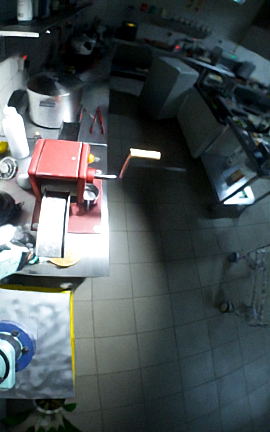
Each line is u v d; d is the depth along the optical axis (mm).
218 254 1637
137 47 3282
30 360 319
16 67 908
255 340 1122
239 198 1899
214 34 3056
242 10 2572
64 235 499
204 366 935
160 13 2584
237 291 1425
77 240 678
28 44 965
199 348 1035
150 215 1725
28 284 1072
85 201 735
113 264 1353
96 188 774
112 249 1429
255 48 3265
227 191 1929
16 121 653
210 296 1350
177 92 2334
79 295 1133
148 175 2021
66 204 560
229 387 819
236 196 1922
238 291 1426
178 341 1054
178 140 2563
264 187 2501
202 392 783
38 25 616
